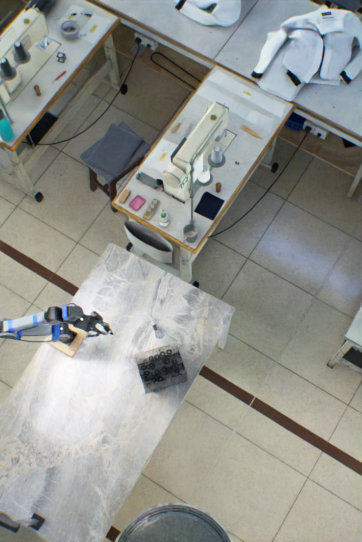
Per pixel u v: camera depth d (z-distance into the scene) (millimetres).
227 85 4050
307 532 3907
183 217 3762
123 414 3374
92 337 3508
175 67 4731
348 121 3964
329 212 4591
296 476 4012
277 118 3973
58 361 3466
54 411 3381
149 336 3508
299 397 4170
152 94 4916
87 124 4834
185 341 3498
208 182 3460
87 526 3198
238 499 3971
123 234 4545
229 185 3827
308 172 4695
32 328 3308
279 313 4352
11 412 3380
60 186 4669
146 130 4815
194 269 4457
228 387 4193
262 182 4670
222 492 3984
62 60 4120
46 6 4186
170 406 3386
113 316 3545
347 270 4449
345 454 4053
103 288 3598
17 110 4002
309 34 3993
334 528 3914
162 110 4870
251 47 4144
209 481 4005
